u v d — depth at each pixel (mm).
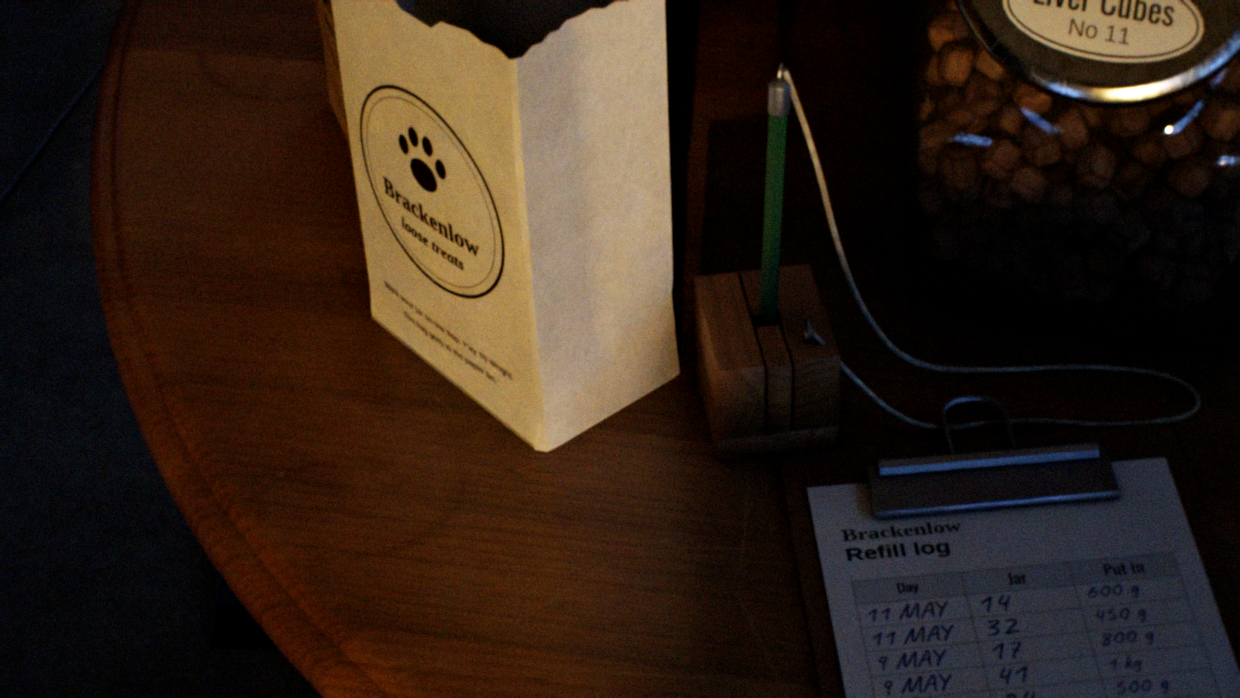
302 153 1149
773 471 964
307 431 994
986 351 1016
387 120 950
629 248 959
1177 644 876
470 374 1001
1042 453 948
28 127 2549
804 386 949
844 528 932
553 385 964
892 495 939
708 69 1190
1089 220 977
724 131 1148
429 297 993
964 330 1027
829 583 909
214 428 997
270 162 1144
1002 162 974
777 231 933
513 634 901
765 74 1185
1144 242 985
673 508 950
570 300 951
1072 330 1025
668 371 1007
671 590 916
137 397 1032
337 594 920
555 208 918
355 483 968
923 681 869
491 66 875
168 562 2028
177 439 1003
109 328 1073
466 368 1001
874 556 919
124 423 2168
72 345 2258
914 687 867
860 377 1006
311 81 1197
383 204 988
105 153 1169
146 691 1914
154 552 2038
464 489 963
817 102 1164
